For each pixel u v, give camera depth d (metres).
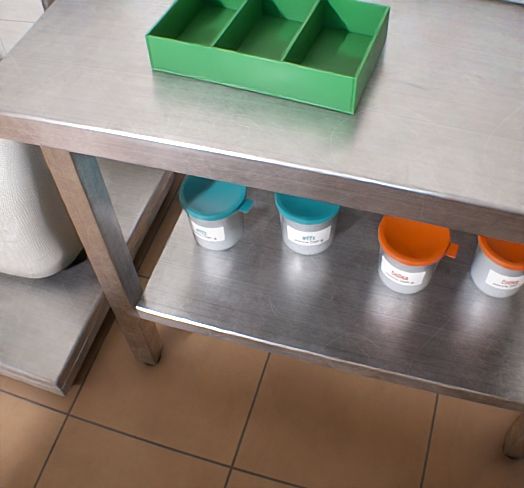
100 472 0.959
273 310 0.894
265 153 0.504
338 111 0.531
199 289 0.922
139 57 0.593
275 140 0.513
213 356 1.079
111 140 0.540
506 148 0.497
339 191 0.503
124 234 1.150
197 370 1.064
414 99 0.537
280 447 0.974
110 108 0.548
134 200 1.200
